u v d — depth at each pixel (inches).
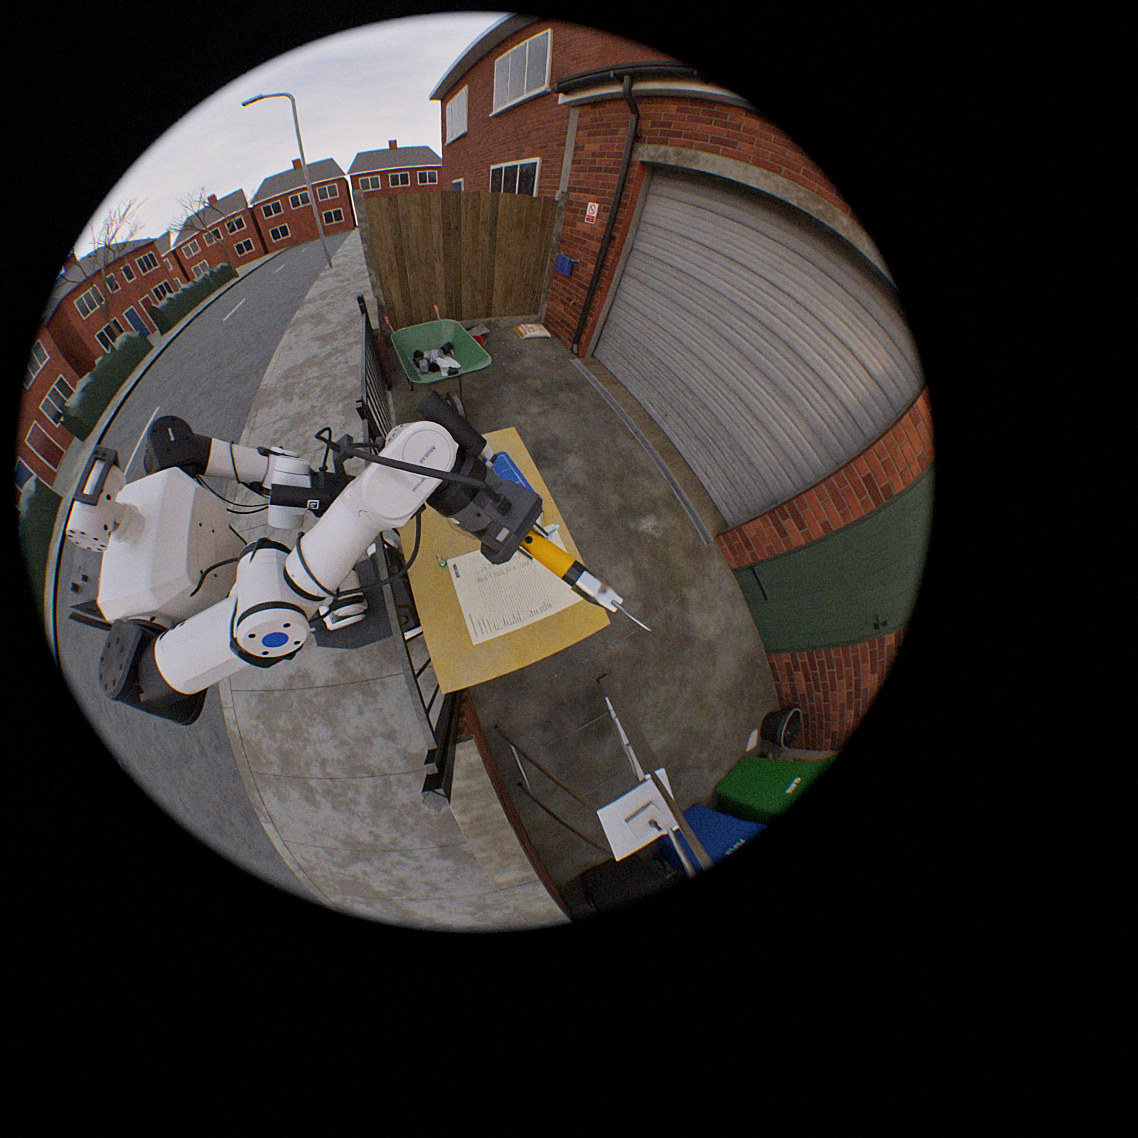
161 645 4.78
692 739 29.42
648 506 64.78
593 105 27.17
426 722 17.07
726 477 58.86
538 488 26.61
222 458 15.27
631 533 60.46
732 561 51.96
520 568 22.05
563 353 105.40
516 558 22.56
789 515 34.32
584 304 82.71
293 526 13.67
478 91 63.89
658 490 67.70
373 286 79.79
